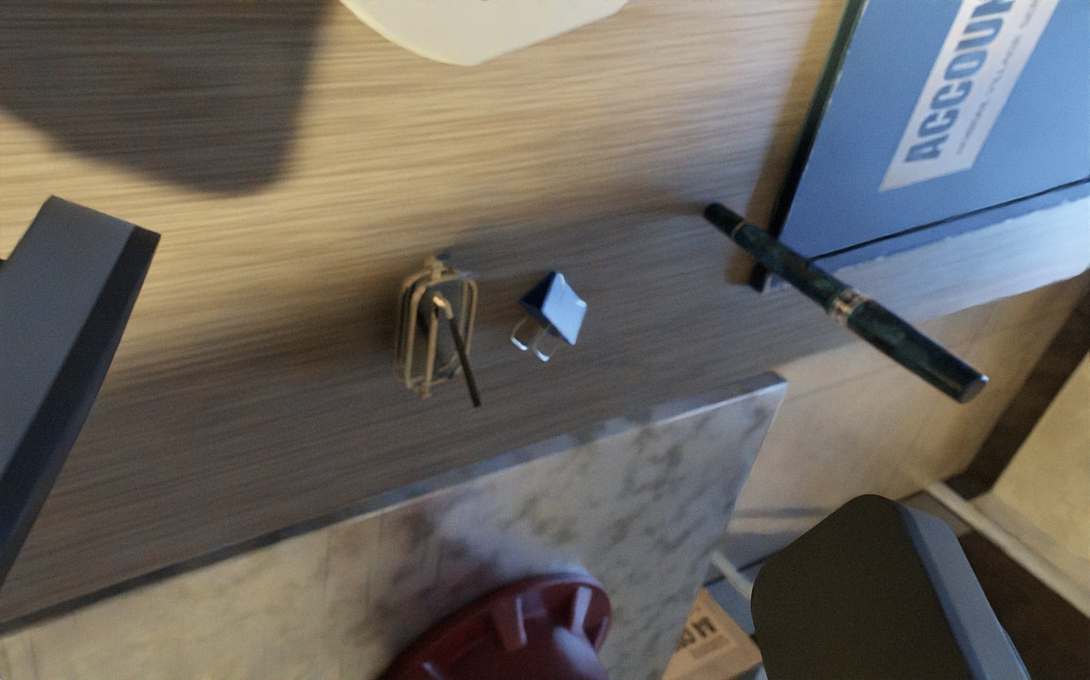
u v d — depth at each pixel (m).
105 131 0.264
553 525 0.611
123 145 0.268
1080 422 2.902
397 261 0.345
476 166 0.337
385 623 0.574
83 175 0.268
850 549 0.093
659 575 0.747
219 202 0.293
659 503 0.671
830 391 2.359
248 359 0.337
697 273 0.450
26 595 0.353
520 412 0.443
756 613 0.101
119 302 0.059
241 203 0.297
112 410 0.321
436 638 0.602
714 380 0.521
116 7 0.247
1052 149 0.535
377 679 0.610
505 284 0.383
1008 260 0.619
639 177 0.386
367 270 0.340
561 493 0.591
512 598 0.620
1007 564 2.948
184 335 0.317
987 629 0.083
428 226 0.342
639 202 0.396
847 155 0.438
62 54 0.247
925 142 0.465
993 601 2.819
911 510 0.091
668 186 0.399
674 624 0.826
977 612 0.084
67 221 0.062
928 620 0.082
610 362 0.457
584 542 0.647
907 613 0.084
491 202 0.351
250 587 0.484
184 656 0.490
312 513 0.408
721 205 0.420
